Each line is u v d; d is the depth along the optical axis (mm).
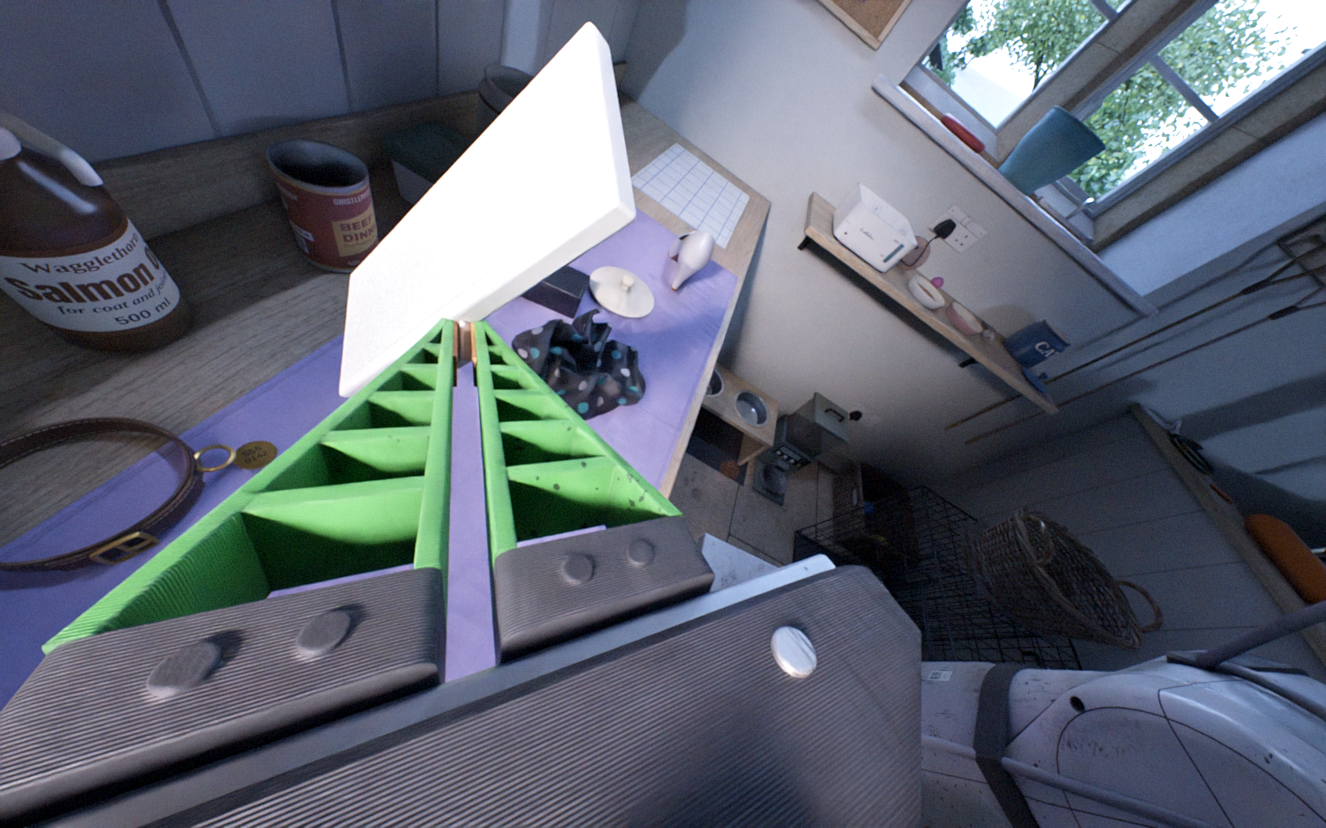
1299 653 861
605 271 635
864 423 1779
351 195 378
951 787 274
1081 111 1167
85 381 293
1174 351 1199
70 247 245
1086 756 214
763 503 1712
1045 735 232
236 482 301
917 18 887
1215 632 972
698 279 782
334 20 415
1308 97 988
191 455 282
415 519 62
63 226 237
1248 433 1302
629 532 60
